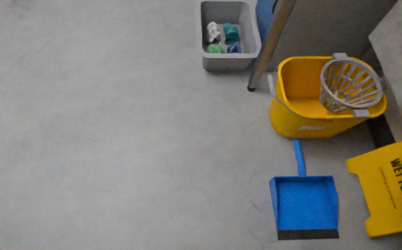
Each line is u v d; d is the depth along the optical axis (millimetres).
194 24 1440
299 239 949
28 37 1344
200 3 1315
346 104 900
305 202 1009
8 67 1251
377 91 947
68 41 1343
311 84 1147
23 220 939
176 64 1304
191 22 1446
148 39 1374
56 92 1197
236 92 1241
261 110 1200
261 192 1023
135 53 1326
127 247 913
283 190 1027
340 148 1127
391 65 369
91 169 1037
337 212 967
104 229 937
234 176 1049
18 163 1035
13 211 952
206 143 1111
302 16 1011
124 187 1010
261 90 1252
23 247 899
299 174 1002
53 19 1411
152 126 1138
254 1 1550
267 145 1119
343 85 1123
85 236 923
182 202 993
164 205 985
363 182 999
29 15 1417
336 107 971
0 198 971
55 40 1343
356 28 1073
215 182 1034
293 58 1017
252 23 1263
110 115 1154
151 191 1007
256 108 1204
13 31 1359
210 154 1089
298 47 1160
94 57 1302
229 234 947
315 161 1094
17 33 1353
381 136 1110
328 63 983
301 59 1023
